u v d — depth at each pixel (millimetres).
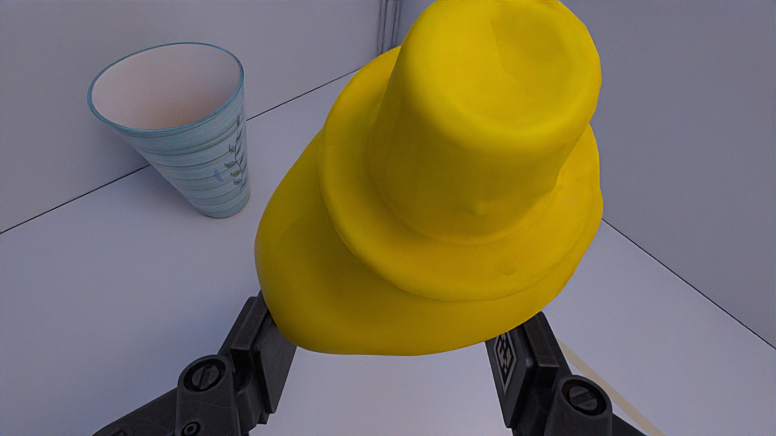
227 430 77
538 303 68
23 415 419
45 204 552
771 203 463
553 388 93
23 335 464
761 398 511
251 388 95
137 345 471
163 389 447
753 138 443
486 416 465
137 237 552
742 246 514
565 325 542
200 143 413
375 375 479
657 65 476
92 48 461
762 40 394
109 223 560
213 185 491
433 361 495
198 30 534
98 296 499
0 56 408
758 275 518
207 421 79
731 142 461
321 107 747
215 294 516
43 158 508
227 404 82
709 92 451
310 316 74
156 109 490
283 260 76
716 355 539
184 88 498
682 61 454
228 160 470
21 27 404
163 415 85
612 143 573
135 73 449
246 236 571
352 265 63
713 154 482
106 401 434
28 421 416
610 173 602
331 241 65
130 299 501
